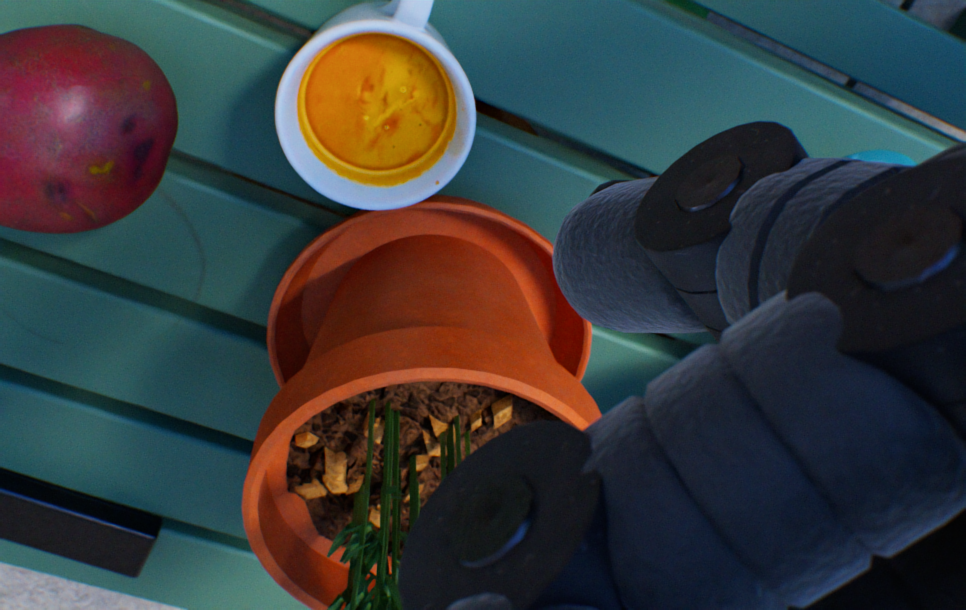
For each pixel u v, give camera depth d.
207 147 0.378
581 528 0.081
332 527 0.361
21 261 0.409
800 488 0.077
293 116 0.325
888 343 0.074
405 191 0.339
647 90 0.368
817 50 0.732
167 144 0.334
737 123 0.377
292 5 0.348
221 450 0.468
